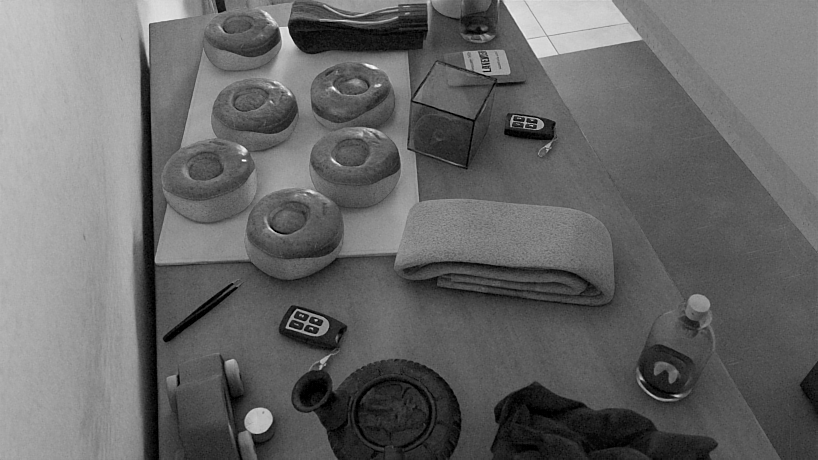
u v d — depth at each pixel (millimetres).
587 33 2510
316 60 992
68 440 466
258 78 905
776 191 823
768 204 1671
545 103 934
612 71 2001
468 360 690
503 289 729
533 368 683
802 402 1348
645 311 723
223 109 861
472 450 632
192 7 2061
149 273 806
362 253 770
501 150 878
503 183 842
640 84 1962
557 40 2486
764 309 1483
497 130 901
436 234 721
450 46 1017
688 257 1574
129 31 976
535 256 694
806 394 1358
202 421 585
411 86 960
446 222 727
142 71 1017
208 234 791
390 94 893
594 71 2002
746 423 644
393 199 821
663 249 1589
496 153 874
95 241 617
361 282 751
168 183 787
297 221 748
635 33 2506
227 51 953
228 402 629
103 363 573
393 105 901
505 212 736
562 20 2563
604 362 686
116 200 719
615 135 1831
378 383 627
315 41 981
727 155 1778
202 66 987
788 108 754
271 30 972
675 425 644
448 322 718
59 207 539
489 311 726
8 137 464
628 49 2065
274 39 974
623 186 1715
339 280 754
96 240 621
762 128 799
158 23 1063
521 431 588
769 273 1543
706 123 1856
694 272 1547
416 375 629
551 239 704
